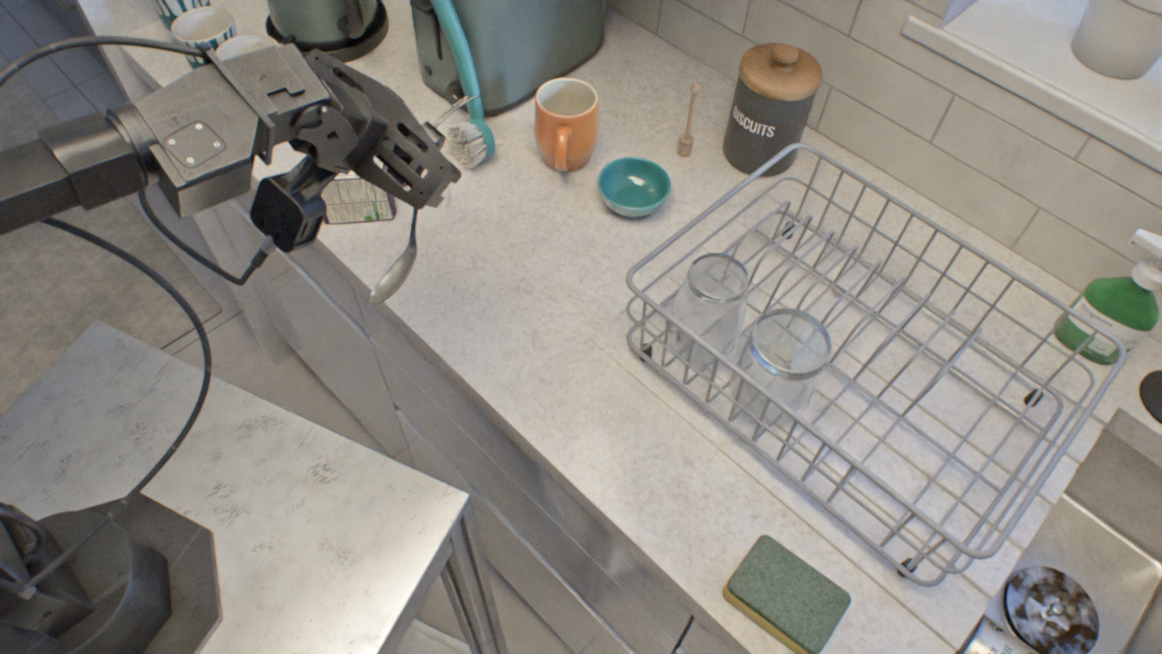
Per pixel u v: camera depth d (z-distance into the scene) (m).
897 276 0.921
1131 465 0.855
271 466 0.750
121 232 2.105
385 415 1.393
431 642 1.380
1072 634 0.842
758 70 0.919
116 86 2.475
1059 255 0.908
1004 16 0.879
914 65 0.904
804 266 0.925
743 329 0.868
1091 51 0.813
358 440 1.772
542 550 1.107
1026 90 0.821
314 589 0.683
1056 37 0.859
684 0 1.104
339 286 1.075
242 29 1.165
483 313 0.869
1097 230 0.856
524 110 1.073
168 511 0.711
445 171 0.572
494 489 1.103
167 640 0.645
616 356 0.841
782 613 0.656
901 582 0.707
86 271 2.022
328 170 0.568
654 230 0.950
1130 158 0.785
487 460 1.034
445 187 0.585
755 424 0.798
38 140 0.407
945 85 0.890
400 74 1.111
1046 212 0.889
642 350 0.824
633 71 1.132
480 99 0.974
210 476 0.742
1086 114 0.789
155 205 2.175
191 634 0.648
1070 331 0.850
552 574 1.152
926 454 0.784
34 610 0.527
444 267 0.906
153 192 2.204
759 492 0.760
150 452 0.754
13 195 0.378
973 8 0.886
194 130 0.426
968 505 0.754
